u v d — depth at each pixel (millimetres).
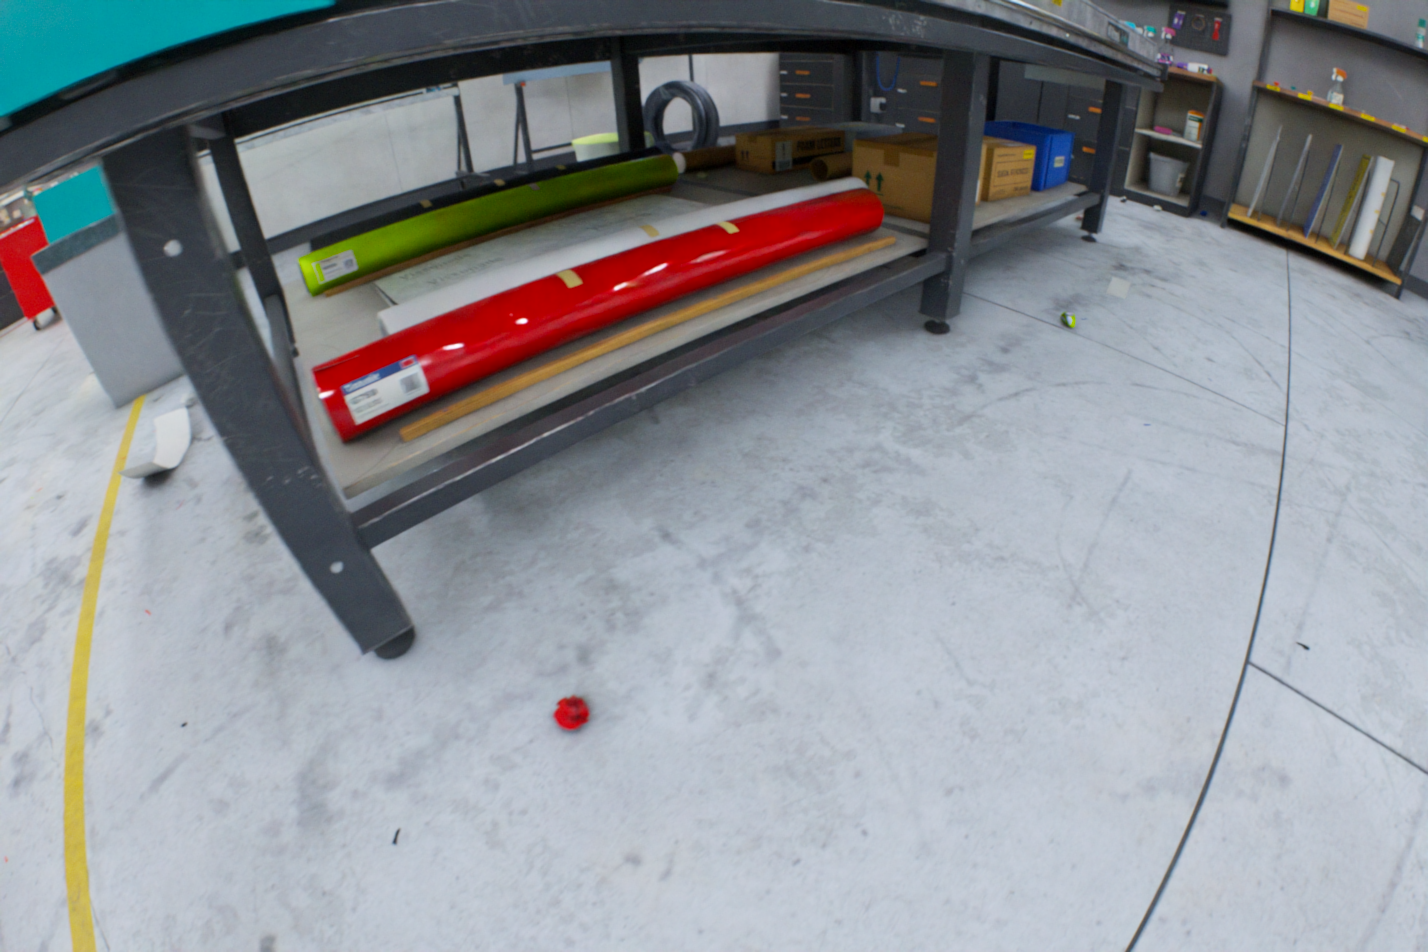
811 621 762
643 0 435
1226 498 884
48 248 1031
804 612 775
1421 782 381
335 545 587
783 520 923
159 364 1466
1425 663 513
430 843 513
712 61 4254
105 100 208
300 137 2618
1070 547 832
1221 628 667
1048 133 2026
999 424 1108
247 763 558
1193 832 453
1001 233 1470
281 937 392
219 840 465
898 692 665
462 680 693
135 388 1427
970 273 1800
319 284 1253
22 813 392
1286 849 398
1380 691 509
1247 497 879
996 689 652
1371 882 320
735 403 1204
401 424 763
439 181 3079
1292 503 850
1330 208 2321
